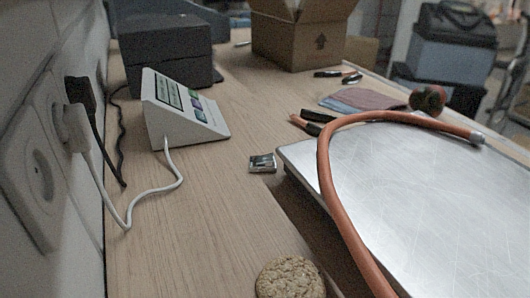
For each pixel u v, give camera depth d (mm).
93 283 261
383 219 308
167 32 627
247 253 325
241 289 288
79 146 257
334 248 332
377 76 841
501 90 1313
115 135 537
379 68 3792
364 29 4030
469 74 1934
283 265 297
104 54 907
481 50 1832
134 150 496
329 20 818
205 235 345
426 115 525
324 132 431
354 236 275
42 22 281
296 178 405
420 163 396
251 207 386
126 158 475
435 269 254
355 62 3270
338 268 310
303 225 361
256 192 411
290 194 409
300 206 389
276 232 351
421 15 2034
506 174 375
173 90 543
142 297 275
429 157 409
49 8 318
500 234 286
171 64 666
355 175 372
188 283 291
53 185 204
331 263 315
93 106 324
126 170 448
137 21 700
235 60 951
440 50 1897
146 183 423
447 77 1981
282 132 556
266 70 869
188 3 1010
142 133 545
